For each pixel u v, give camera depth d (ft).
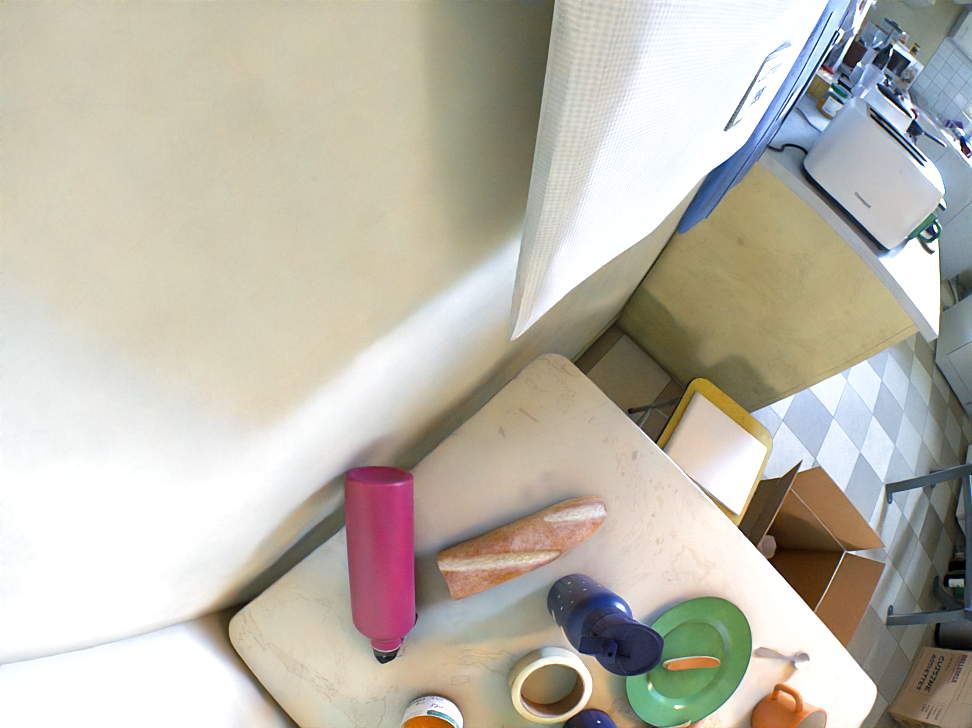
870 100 1.467
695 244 2.868
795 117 2.135
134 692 0.601
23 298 0.185
